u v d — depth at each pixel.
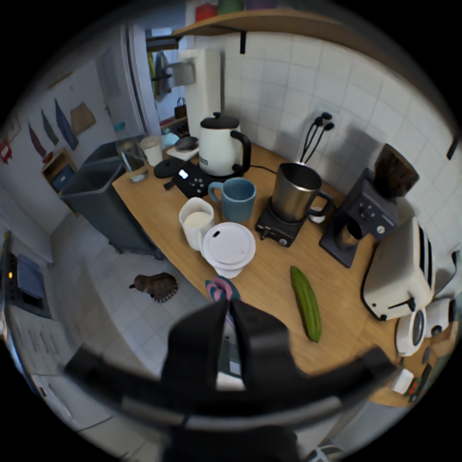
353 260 0.374
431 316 0.166
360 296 0.317
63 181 1.128
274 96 0.430
